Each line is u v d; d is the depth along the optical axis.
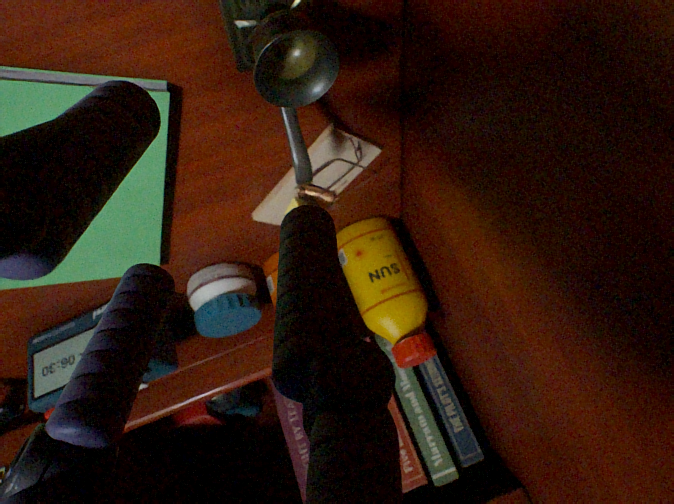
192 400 0.416
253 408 0.545
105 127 0.072
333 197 0.338
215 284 0.372
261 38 0.170
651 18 0.104
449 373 0.488
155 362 0.350
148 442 0.527
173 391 0.421
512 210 0.205
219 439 0.646
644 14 0.105
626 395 0.169
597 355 0.179
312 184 0.328
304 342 0.074
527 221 0.195
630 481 0.190
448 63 0.214
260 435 0.642
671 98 0.106
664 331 0.137
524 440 0.313
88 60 0.202
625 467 0.190
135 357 0.097
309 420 0.073
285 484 0.610
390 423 0.066
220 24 0.209
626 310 0.151
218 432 0.651
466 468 0.595
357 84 0.270
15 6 0.175
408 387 0.428
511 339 0.266
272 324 0.440
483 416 0.406
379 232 0.398
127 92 0.083
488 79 0.183
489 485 0.462
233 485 0.617
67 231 0.058
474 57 0.188
